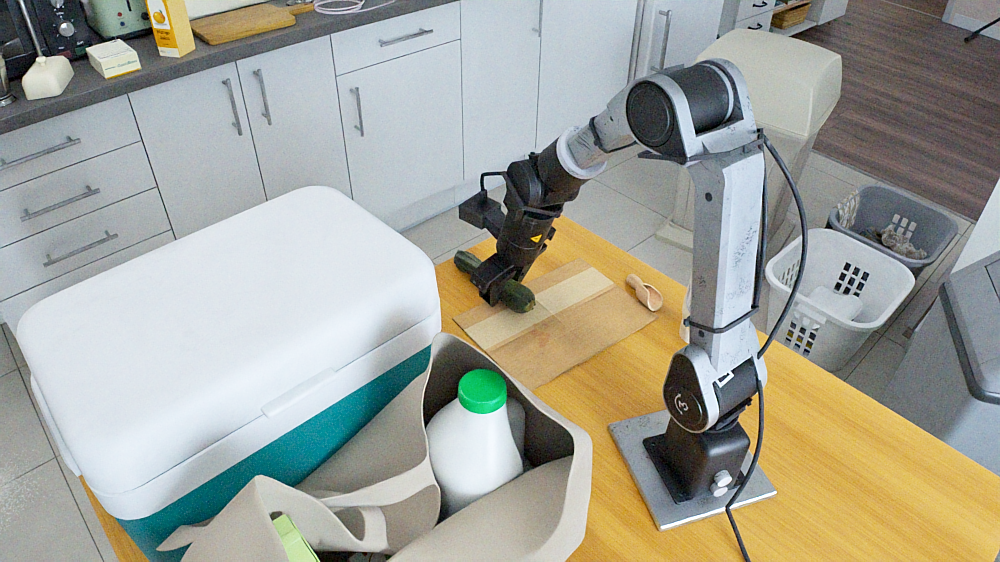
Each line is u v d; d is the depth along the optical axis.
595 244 1.077
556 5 2.521
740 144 0.549
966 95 3.904
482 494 0.540
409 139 2.348
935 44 4.628
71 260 1.712
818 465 0.752
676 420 0.671
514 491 0.530
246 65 1.800
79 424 0.472
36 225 1.604
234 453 0.545
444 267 1.024
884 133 3.427
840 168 3.114
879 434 0.786
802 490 0.726
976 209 2.871
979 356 1.231
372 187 2.338
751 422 0.801
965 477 0.736
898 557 0.660
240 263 0.624
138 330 0.551
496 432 0.534
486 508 0.523
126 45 1.608
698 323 0.620
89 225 1.704
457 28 2.249
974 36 4.853
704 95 0.539
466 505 0.551
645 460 0.746
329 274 0.613
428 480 0.540
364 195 2.330
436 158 2.484
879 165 3.151
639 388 0.842
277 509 0.487
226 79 1.741
